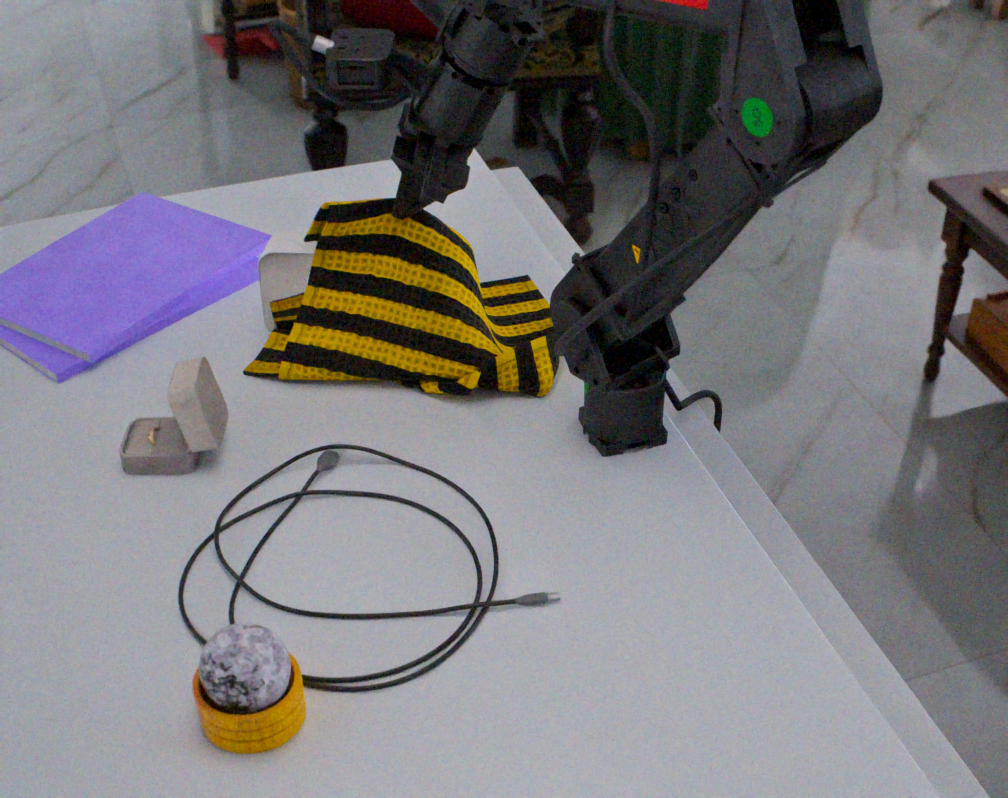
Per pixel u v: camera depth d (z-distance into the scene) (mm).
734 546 1027
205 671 823
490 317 1208
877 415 2750
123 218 1269
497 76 996
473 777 853
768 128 812
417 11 2731
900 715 925
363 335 1118
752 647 954
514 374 1119
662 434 1100
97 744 843
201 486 1026
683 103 3291
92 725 853
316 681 896
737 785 867
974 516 2550
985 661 2282
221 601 942
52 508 995
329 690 893
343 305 1121
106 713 861
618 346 1051
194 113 3508
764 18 775
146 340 1158
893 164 3576
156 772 832
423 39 2776
